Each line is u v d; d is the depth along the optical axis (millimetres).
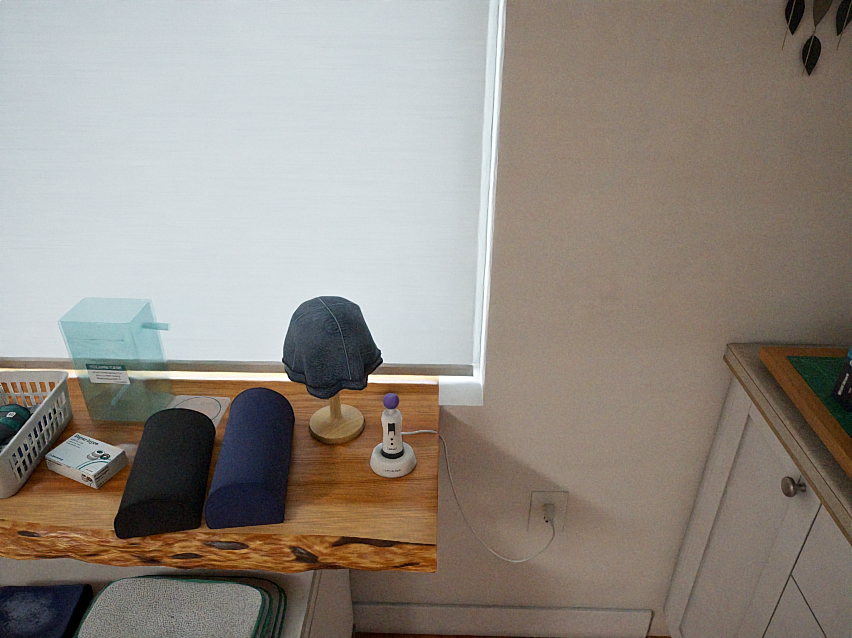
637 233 1091
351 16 1010
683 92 973
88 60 1055
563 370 1238
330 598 1217
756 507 1137
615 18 924
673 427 1302
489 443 1337
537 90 977
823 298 1143
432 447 1176
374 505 1052
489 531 1471
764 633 1093
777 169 1028
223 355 1346
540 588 1568
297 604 992
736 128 997
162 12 1015
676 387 1251
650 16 921
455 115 1082
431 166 1128
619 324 1183
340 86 1064
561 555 1505
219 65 1053
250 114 1091
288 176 1145
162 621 908
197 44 1037
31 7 1016
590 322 1182
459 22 1010
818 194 1047
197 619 911
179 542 1001
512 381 1255
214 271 1246
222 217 1188
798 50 938
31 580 1029
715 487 1291
